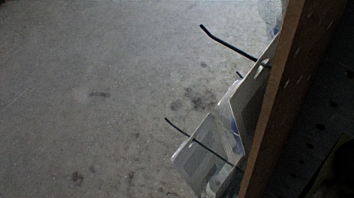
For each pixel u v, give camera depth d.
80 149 1.464
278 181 0.453
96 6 1.903
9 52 1.763
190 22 1.807
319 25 0.181
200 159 0.639
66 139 1.492
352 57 0.245
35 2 1.944
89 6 1.906
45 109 1.576
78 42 1.774
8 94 1.629
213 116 1.514
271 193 0.493
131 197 1.348
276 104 0.197
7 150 1.479
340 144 0.625
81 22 1.846
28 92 1.629
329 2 0.171
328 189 0.545
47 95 1.615
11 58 1.742
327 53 0.256
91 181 1.389
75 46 1.761
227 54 1.686
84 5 1.912
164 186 1.364
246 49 1.697
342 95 0.276
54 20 1.864
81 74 1.668
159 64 1.676
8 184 1.400
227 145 1.440
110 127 1.511
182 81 1.618
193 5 1.870
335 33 0.240
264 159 0.290
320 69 0.272
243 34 1.747
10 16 1.896
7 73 1.694
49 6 1.922
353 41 0.235
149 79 1.633
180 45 1.730
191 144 0.585
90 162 1.432
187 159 0.597
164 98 1.574
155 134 1.483
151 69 1.663
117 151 1.451
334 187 0.543
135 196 1.349
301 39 0.162
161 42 1.747
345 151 0.575
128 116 1.535
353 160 0.561
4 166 1.442
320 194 0.546
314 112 0.312
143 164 1.416
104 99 1.588
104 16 1.861
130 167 1.412
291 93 0.224
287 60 0.160
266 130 0.217
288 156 0.393
